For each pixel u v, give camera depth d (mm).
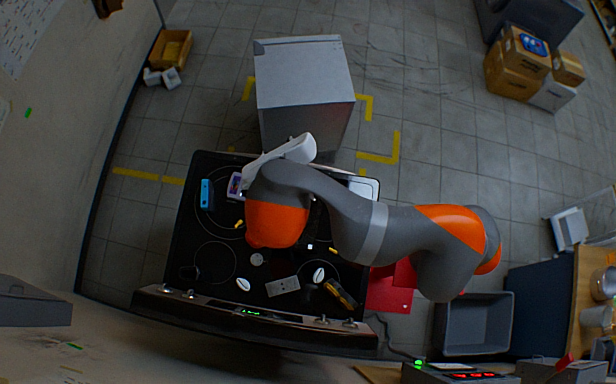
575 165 2710
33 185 1568
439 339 2071
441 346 2005
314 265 1313
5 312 722
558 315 1586
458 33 3052
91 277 2217
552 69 2484
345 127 2025
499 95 2858
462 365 1208
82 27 1683
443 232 691
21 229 1485
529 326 1850
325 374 1475
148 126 2583
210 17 2936
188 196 1364
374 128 2666
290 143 894
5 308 724
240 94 2696
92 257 2261
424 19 3069
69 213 1990
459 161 2628
